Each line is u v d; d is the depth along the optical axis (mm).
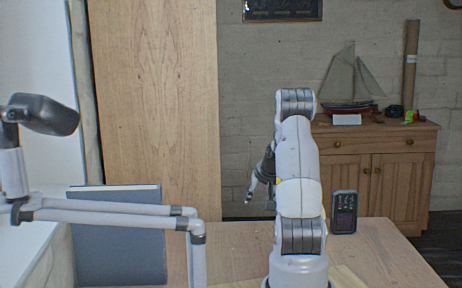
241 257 1151
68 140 1213
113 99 1286
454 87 3089
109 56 1252
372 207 2858
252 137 3151
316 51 2999
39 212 658
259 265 1113
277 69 3026
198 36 1243
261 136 3152
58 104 660
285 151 803
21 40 1136
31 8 1115
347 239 1227
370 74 2908
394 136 2730
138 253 1017
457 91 3098
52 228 993
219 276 1071
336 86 2933
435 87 3087
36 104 644
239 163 3200
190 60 1261
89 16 1220
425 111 3133
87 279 1033
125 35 1237
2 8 1113
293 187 782
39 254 906
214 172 1357
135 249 1014
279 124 899
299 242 773
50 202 700
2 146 639
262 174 1118
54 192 1192
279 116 830
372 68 3039
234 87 3052
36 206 657
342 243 1207
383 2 2919
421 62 3036
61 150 1221
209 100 1294
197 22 1232
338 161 2765
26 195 673
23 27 1127
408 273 1064
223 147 3165
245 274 1077
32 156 1223
